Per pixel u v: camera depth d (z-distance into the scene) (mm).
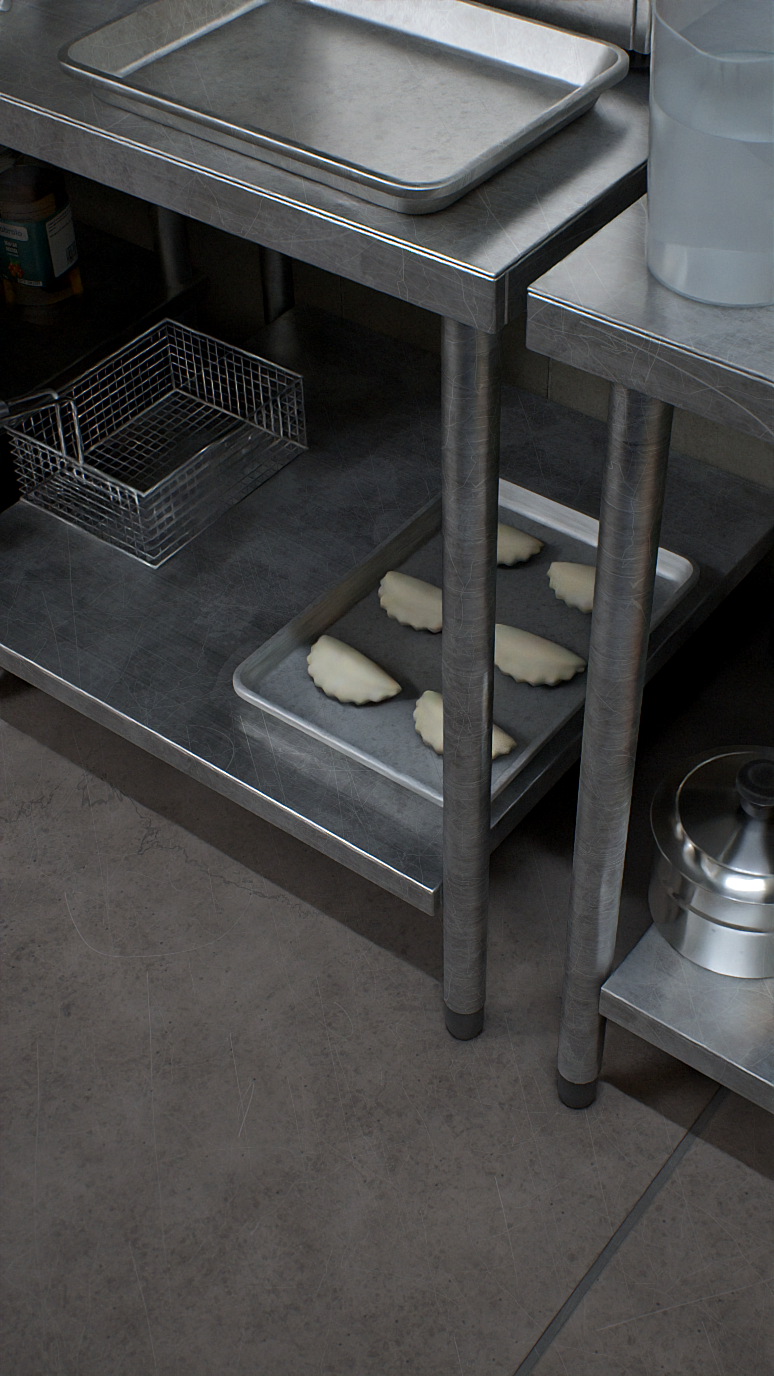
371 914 1676
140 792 1796
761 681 1890
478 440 1096
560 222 993
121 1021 1595
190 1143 1504
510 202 1010
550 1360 1360
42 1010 1606
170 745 1572
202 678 1626
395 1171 1480
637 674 1145
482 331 1041
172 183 1075
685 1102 1521
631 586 1085
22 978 1632
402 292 1006
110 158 1097
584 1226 1440
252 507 1805
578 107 1041
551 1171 1476
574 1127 1506
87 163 1114
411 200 985
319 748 1558
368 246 1002
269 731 1575
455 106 1094
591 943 1341
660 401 990
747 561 1745
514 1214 1449
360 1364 1361
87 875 1719
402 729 1571
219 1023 1591
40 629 1680
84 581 1728
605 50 1086
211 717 1589
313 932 1663
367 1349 1369
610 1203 1454
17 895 1703
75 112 1104
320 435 1891
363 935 1659
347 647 1608
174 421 1916
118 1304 1401
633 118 1080
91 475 1709
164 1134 1511
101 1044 1578
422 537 1757
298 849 1737
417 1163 1485
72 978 1631
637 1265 1414
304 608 1692
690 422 1892
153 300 2092
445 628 1222
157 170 1076
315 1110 1524
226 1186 1474
